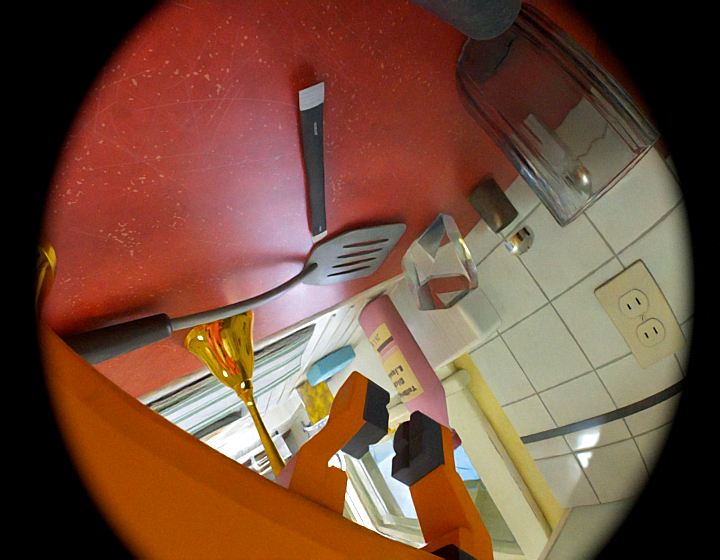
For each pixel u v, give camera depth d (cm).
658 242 28.0
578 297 37.5
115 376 19.8
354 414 8.5
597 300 35.5
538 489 52.1
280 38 9.6
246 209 15.4
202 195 13.0
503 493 57.1
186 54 8.2
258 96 10.9
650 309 30.1
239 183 13.8
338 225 22.3
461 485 8.8
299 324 34.7
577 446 42.8
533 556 54.4
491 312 47.8
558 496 47.8
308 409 71.6
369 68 12.8
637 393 33.7
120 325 15.0
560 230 37.0
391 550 5.5
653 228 28.1
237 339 22.7
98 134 8.2
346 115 14.3
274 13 8.8
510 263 44.3
